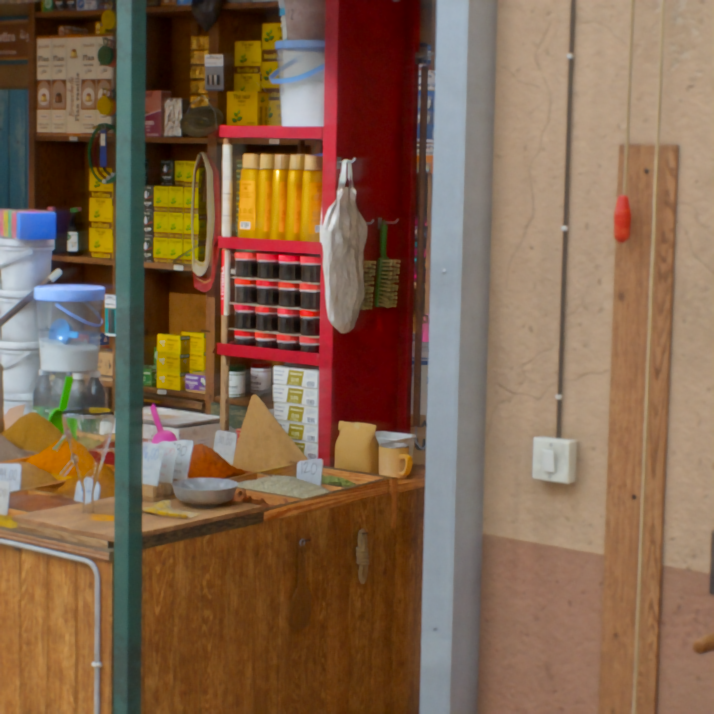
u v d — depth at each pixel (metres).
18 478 4.960
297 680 4.842
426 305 6.583
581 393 3.406
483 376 3.527
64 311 5.980
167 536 4.395
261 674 4.722
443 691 3.539
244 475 5.139
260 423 5.416
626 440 3.344
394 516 5.125
